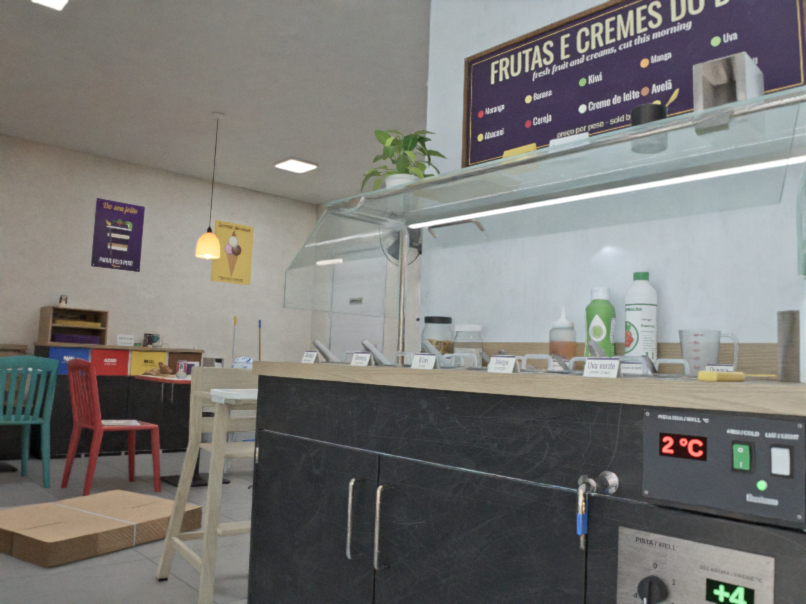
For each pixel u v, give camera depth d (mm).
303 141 5435
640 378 1106
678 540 976
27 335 5519
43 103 4724
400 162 2109
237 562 2853
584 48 1999
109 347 5529
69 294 5770
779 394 876
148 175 6310
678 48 1771
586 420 1116
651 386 1013
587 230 1949
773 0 1591
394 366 1602
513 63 2205
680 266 1728
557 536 1135
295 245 7444
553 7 2113
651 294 1674
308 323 7521
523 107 2157
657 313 1764
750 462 911
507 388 1219
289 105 4659
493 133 2243
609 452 1079
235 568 2770
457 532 1303
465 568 1279
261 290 7120
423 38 3609
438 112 2468
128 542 2970
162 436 5825
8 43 3771
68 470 4179
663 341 1744
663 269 1763
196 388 2592
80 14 3430
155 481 4211
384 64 3952
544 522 1157
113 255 6048
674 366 1701
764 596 878
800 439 867
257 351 7054
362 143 5433
